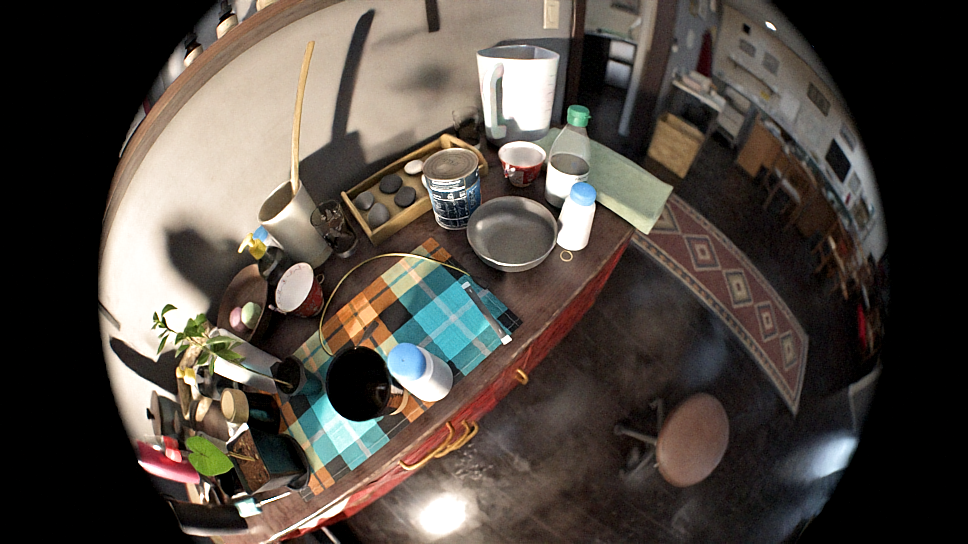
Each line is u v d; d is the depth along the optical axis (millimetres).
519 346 367
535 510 830
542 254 421
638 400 1039
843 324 899
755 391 940
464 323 383
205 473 78
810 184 942
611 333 1205
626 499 807
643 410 1013
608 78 2606
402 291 411
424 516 814
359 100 402
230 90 166
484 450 978
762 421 830
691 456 558
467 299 401
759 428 815
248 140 269
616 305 1273
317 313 394
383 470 288
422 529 777
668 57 1091
